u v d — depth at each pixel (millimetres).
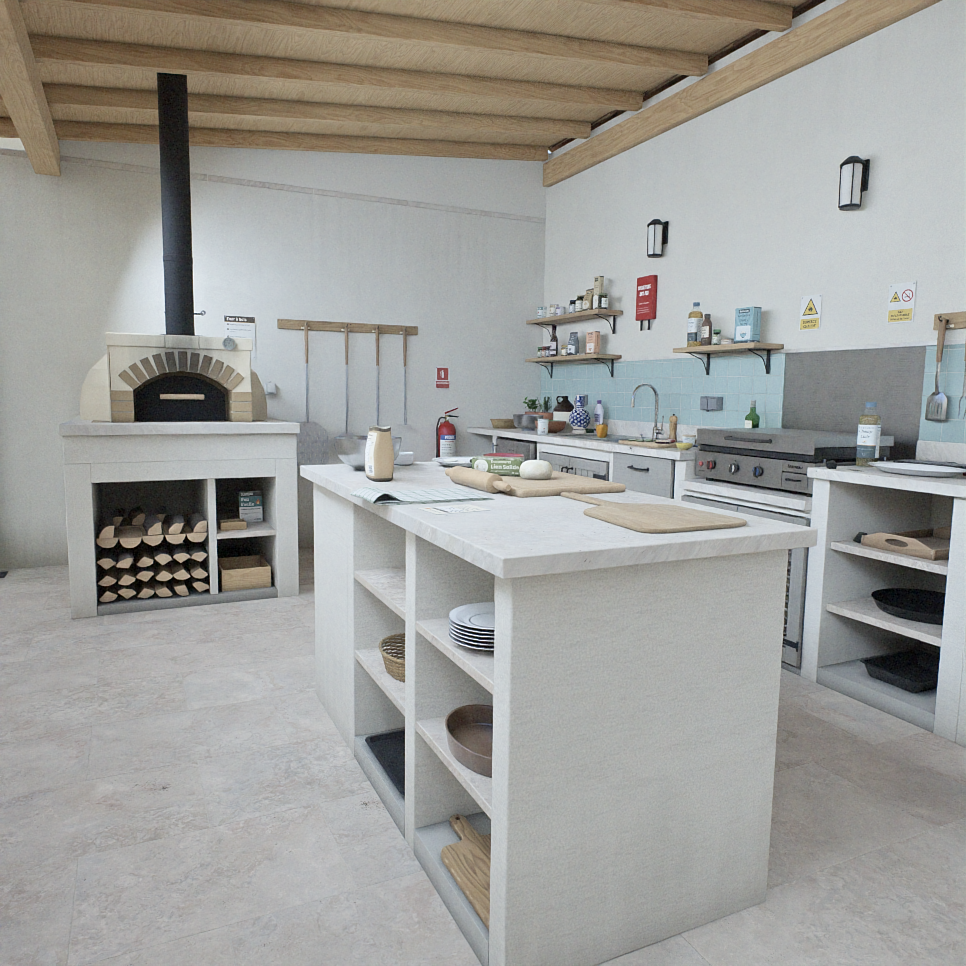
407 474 2567
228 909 1697
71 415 4870
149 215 4935
